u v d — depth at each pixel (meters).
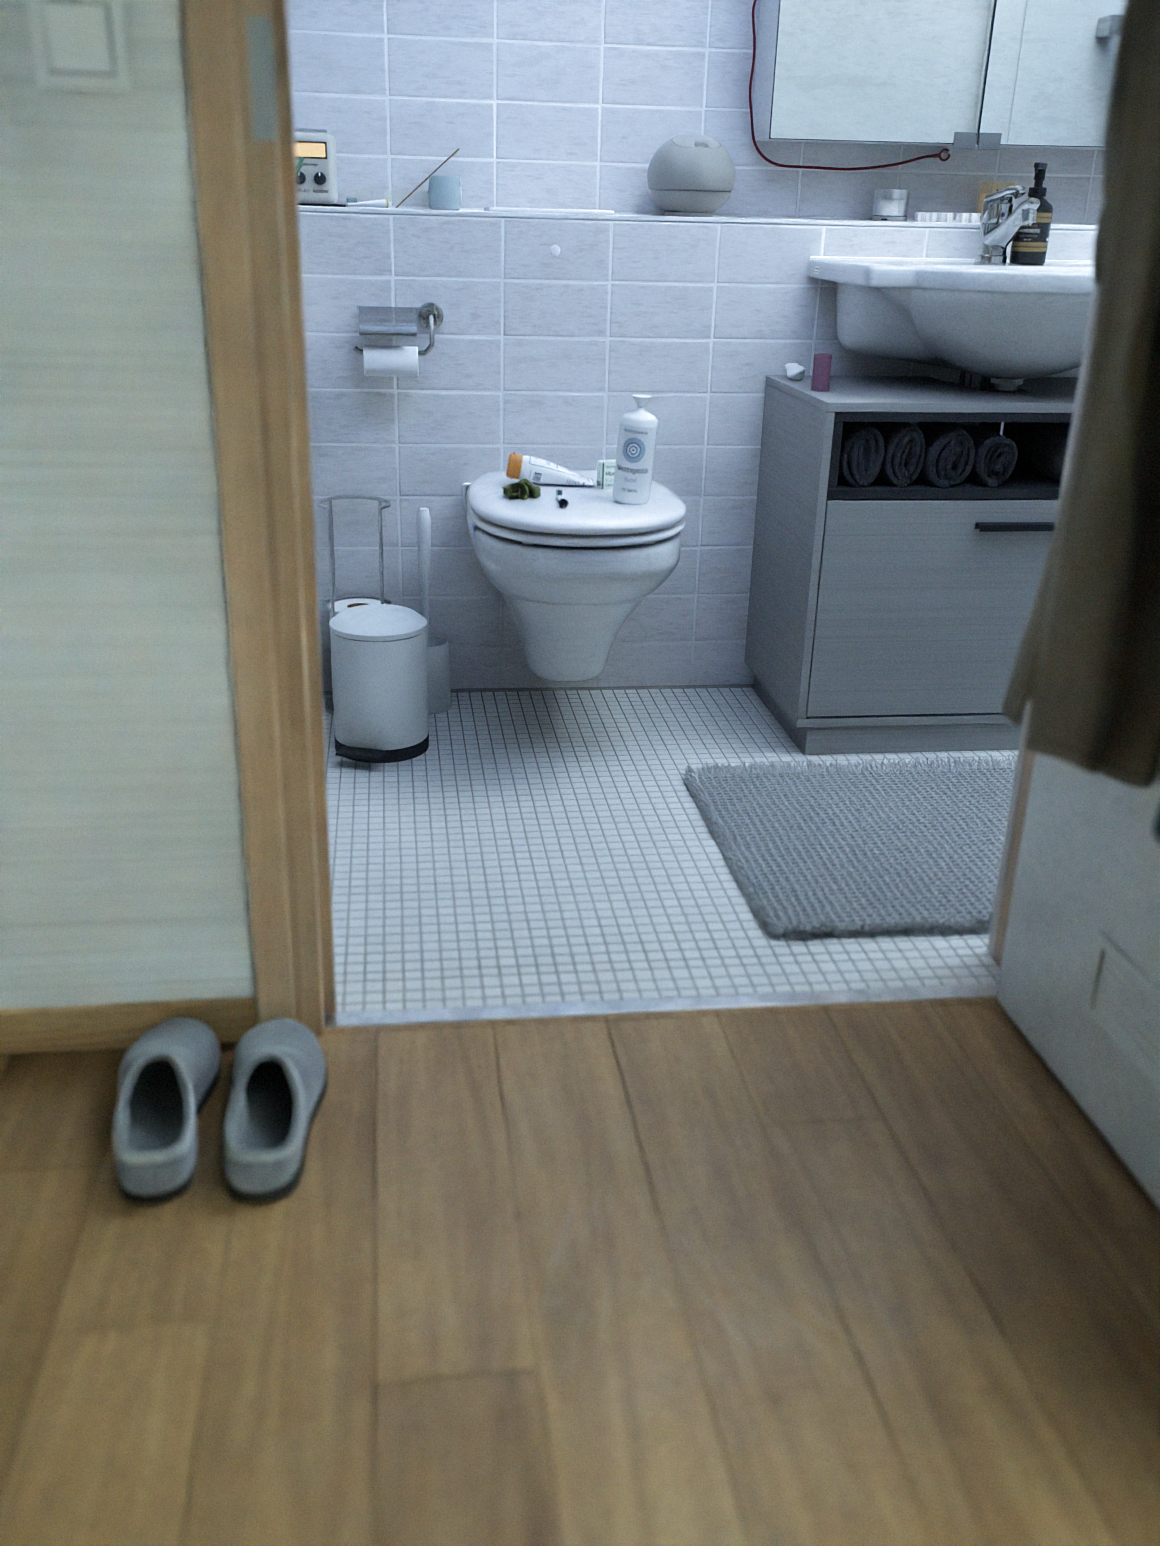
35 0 1.229
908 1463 1.121
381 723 2.459
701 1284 1.298
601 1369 1.201
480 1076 1.597
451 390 2.636
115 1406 1.154
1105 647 1.286
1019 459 2.724
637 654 2.883
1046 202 2.533
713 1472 1.107
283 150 1.343
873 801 2.356
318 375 2.595
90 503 1.404
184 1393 1.167
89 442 1.381
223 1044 1.646
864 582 2.455
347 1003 1.737
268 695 1.491
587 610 2.335
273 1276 1.294
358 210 2.497
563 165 2.690
